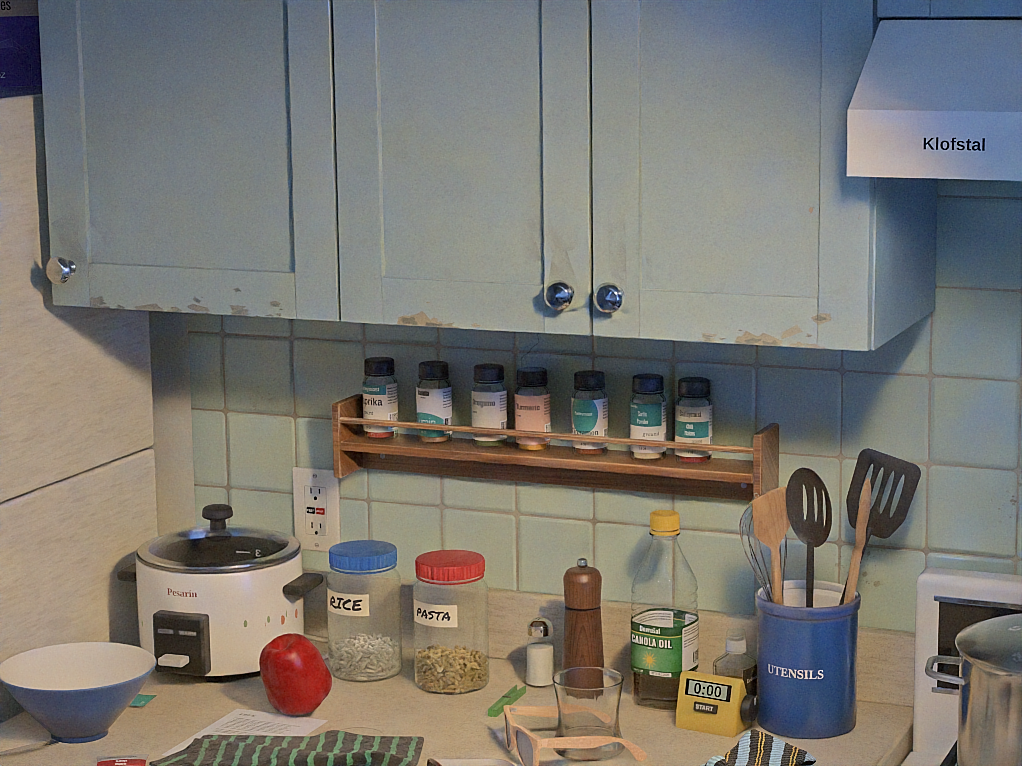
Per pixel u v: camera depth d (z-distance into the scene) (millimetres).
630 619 2891
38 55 2959
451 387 2926
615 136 2467
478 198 2552
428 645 3013
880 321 2435
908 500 2670
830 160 2378
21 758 2623
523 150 2520
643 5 2436
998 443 2683
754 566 2832
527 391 2852
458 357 2942
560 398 2896
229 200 2679
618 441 2795
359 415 2996
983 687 2402
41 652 2757
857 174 2245
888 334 2473
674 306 2474
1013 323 2652
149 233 2730
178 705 2804
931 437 2714
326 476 3044
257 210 2666
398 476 3008
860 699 2788
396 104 2572
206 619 2838
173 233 2717
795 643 2635
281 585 2887
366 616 3043
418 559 2836
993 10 2285
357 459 2999
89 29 2713
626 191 2473
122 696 2641
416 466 2982
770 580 2827
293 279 2654
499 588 2978
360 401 2996
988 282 2655
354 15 2564
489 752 2625
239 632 2859
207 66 2659
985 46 2265
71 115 2734
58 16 2717
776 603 2646
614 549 2903
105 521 2974
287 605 2901
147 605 2888
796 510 2615
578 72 2470
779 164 2408
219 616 2849
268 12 2615
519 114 2515
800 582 2737
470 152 2546
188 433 3128
